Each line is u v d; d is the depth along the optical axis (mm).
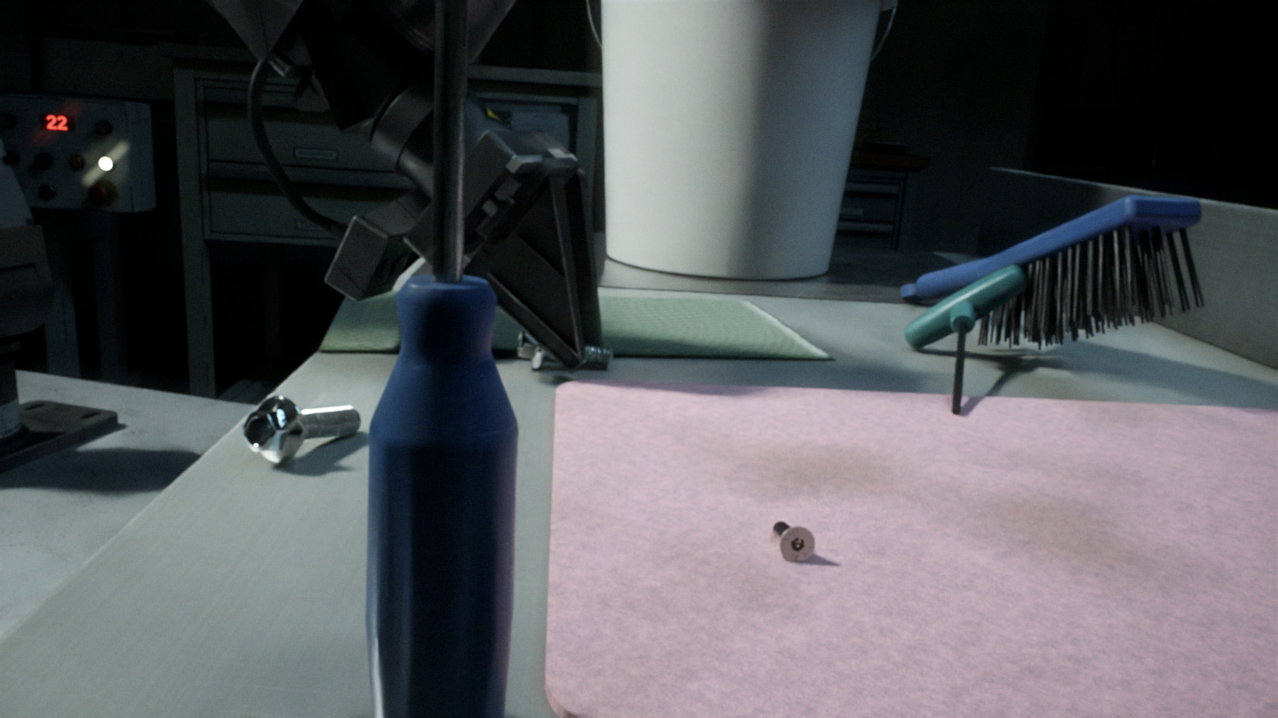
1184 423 494
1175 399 553
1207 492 399
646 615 272
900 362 596
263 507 334
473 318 188
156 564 290
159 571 286
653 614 273
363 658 249
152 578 282
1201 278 721
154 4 3652
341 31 493
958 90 3859
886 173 3316
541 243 500
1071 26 8756
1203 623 290
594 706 230
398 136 493
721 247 834
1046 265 579
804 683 245
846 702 238
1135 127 9009
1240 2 8770
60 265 2291
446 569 192
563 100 2215
